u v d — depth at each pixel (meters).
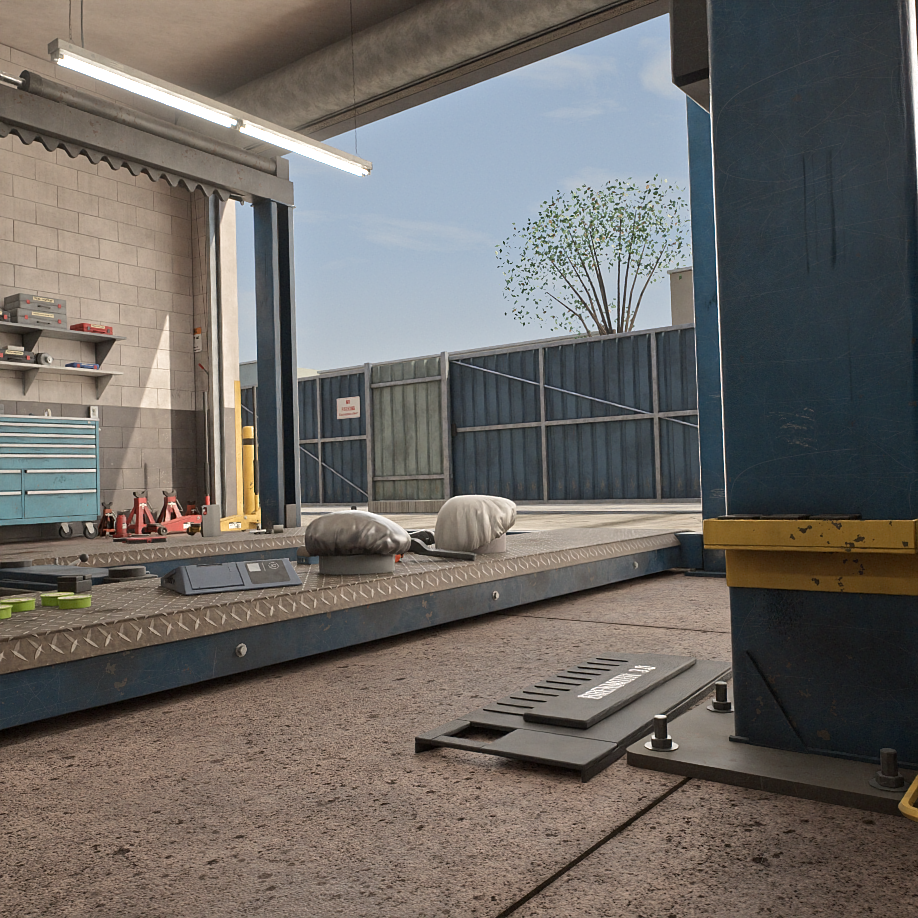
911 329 1.115
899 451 1.121
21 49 7.710
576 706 1.390
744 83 1.244
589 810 1.054
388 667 1.909
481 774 1.195
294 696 1.671
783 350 1.209
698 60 1.358
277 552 3.994
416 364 11.808
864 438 1.146
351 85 7.228
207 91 8.635
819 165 1.182
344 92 7.313
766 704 1.214
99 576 2.453
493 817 1.041
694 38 1.362
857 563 1.145
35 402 7.711
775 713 1.207
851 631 1.155
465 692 1.662
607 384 10.177
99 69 4.854
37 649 1.449
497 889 0.857
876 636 1.137
